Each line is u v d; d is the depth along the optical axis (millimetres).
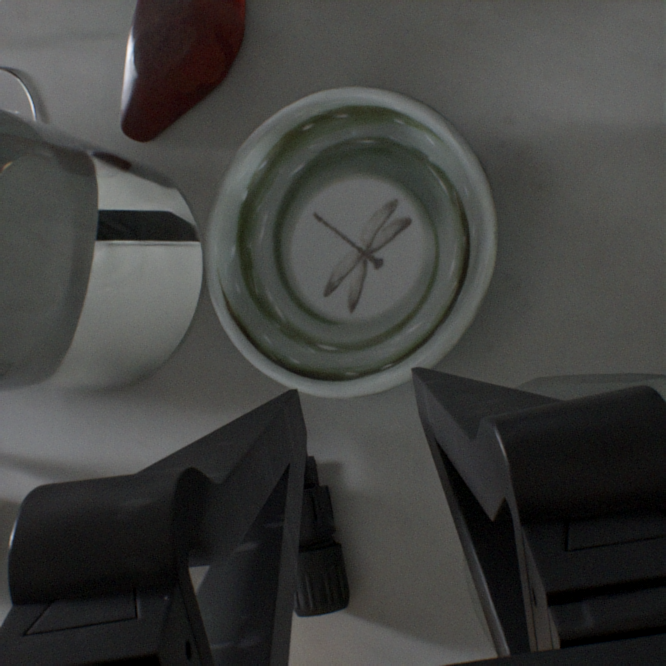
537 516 97
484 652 275
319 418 302
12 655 93
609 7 273
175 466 133
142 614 95
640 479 97
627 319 266
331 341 291
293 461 162
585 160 273
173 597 98
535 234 278
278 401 165
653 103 267
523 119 282
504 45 285
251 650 132
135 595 101
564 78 277
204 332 322
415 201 284
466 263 271
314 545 283
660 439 98
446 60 293
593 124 273
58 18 357
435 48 294
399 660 286
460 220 275
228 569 145
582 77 275
